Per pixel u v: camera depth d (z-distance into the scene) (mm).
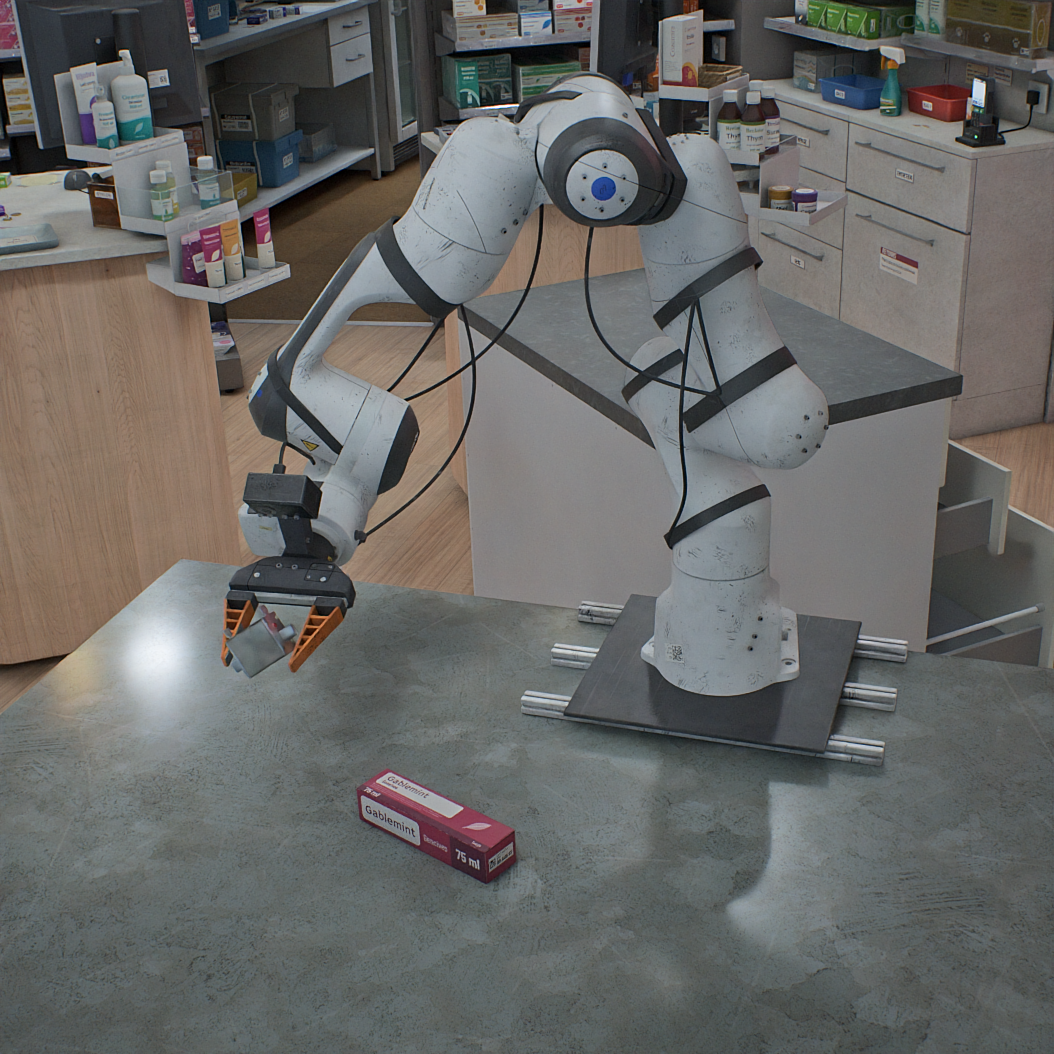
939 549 2993
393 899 1523
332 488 1689
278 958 1453
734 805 1642
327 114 8193
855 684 1810
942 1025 1345
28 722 1839
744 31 5409
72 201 3616
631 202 1465
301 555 1654
